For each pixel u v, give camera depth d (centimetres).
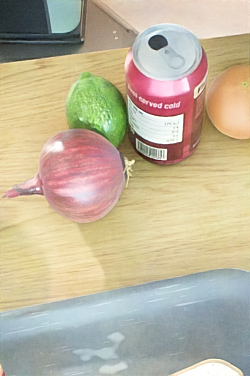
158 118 65.0
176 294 65.9
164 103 63.1
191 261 68.6
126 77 64.1
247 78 69.6
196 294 66.3
